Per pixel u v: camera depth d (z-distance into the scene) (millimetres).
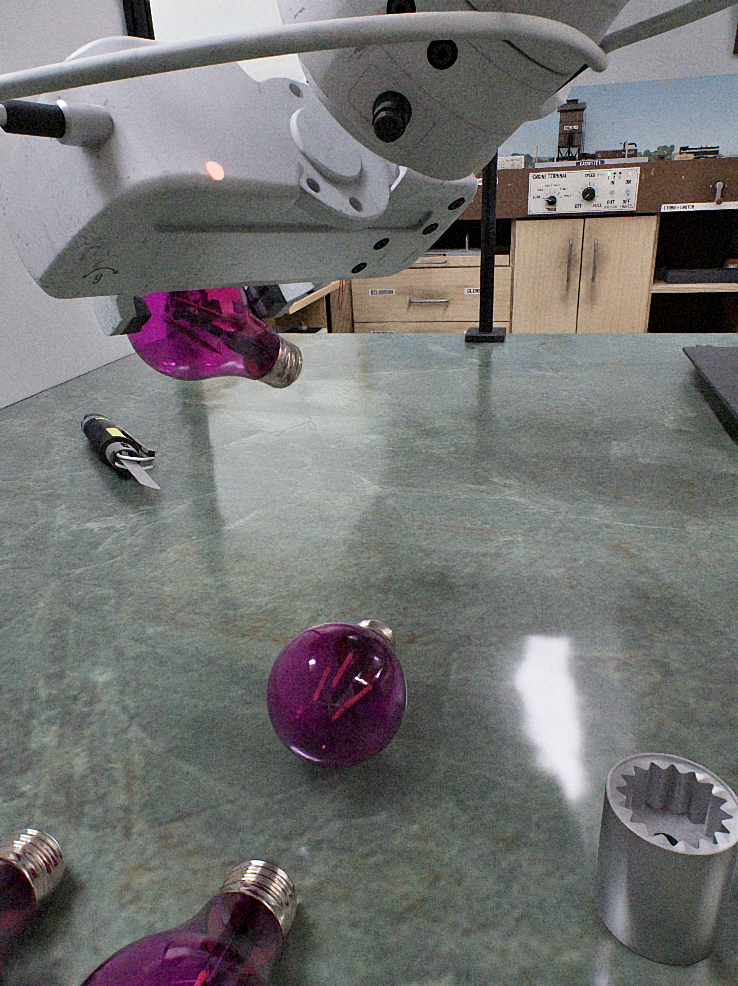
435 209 318
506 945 230
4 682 368
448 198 313
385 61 197
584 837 266
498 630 390
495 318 2618
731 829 212
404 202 297
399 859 261
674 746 306
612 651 369
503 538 490
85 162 204
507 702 336
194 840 273
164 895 252
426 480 592
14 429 778
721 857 205
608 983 218
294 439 705
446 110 206
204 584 451
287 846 268
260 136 228
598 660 362
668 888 210
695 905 211
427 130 212
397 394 840
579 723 321
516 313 2595
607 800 223
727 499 532
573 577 438
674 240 2917
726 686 340
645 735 313
